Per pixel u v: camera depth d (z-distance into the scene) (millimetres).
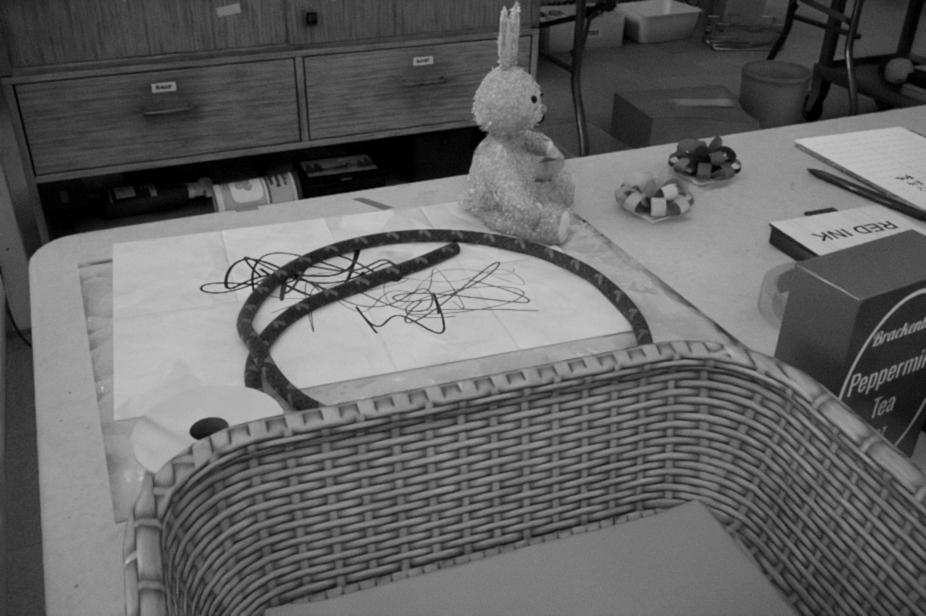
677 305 644
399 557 408
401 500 398
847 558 375
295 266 666
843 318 415
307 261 675
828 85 3182
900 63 2998
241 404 436
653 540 404
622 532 408
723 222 767
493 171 699
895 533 352
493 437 403
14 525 1468
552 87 3589
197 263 685
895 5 5031
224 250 705
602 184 834
